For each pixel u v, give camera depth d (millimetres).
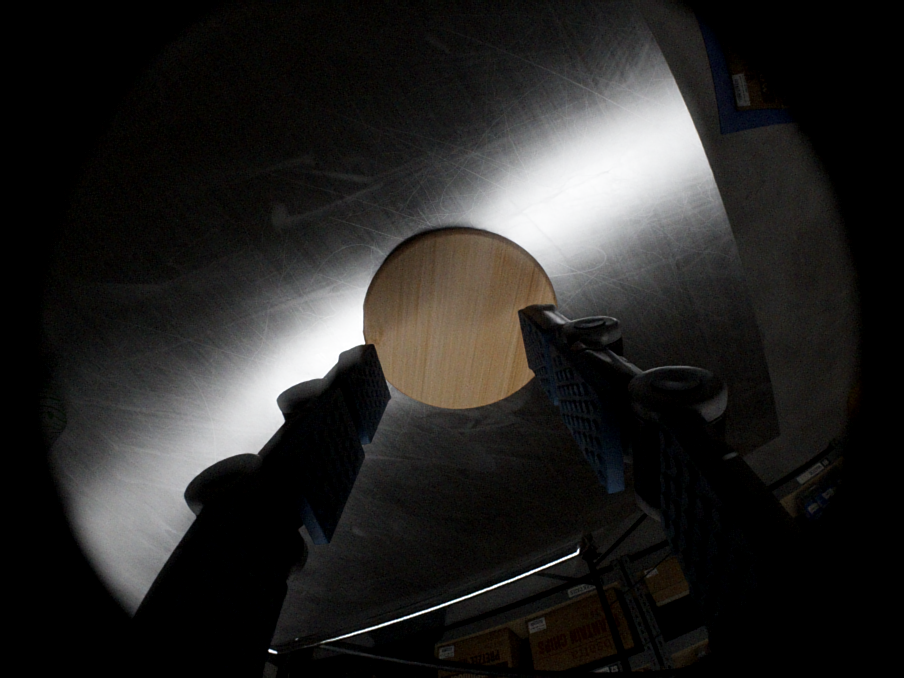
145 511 255
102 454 229
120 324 187
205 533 52
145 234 166
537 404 215
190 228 166
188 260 173
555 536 269
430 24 134
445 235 162
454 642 1876
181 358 197
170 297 181
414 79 143
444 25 134
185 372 201
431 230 171
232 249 172
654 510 63
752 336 199
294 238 171
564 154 157
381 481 239
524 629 1831
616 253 177
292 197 163
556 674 637
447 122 151
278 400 101
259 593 57
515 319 180
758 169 963
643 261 179
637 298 187
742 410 222
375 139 153
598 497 252
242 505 63
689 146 155
